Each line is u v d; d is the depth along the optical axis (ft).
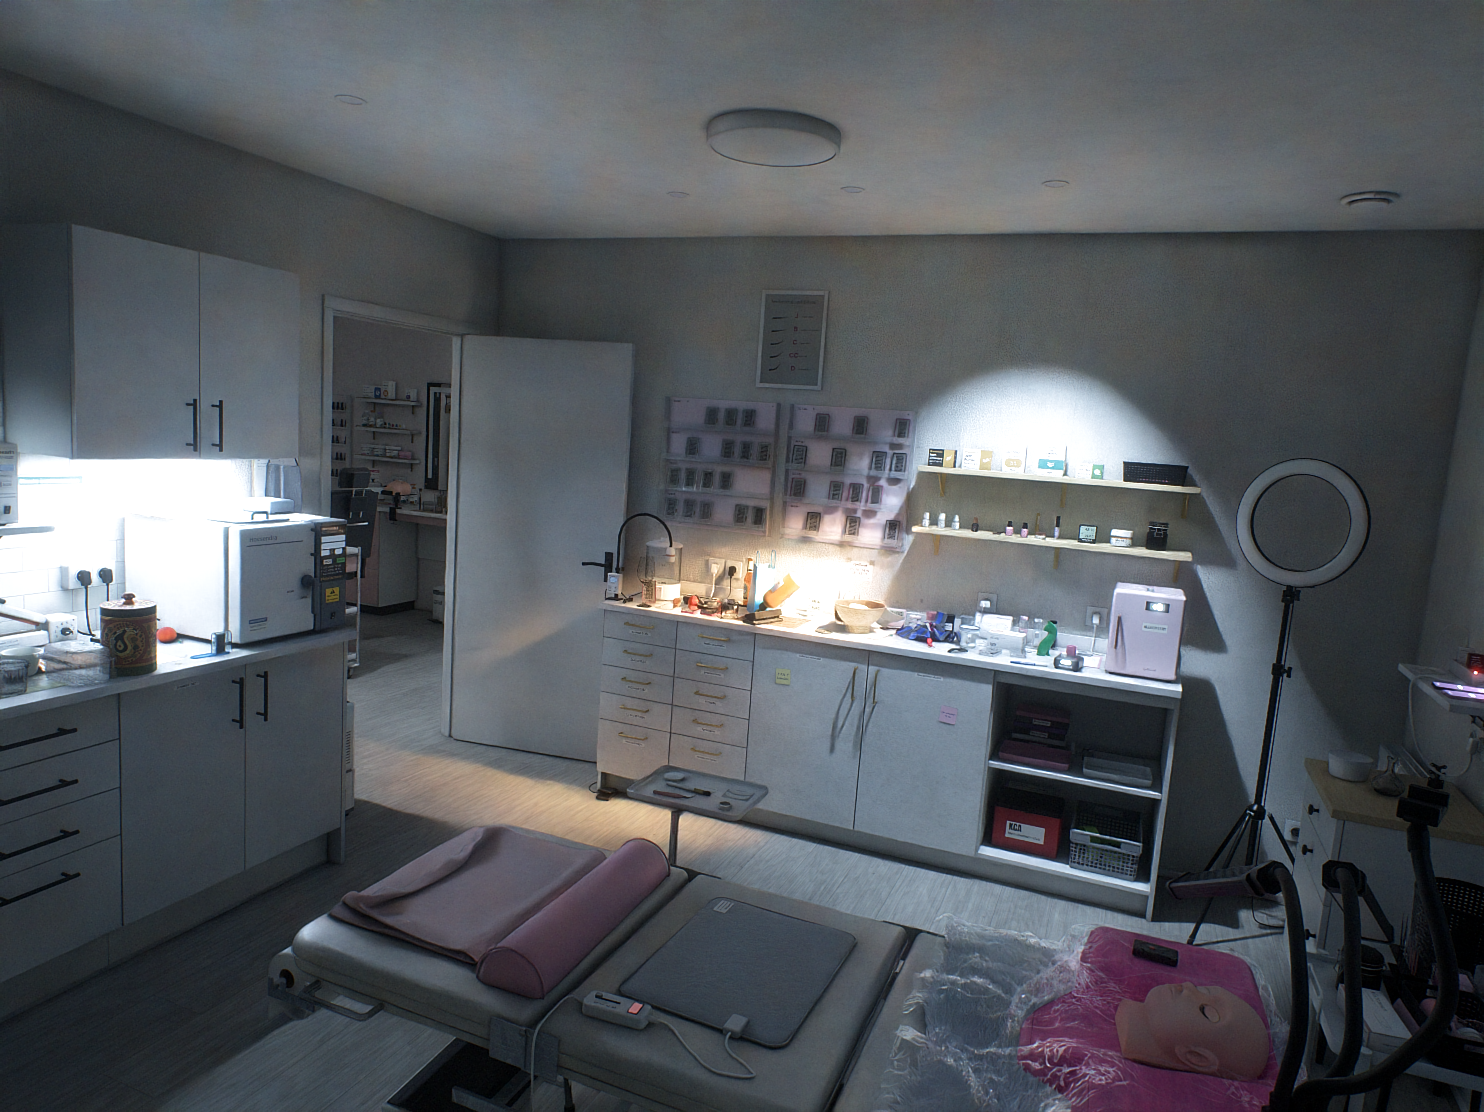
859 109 8.602
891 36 6.997
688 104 8.793
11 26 8.039
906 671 12.697
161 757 9.454
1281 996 10.419
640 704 14.302
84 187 10.003
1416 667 9.886
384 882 7.000
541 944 6.018
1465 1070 5.733
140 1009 8.851
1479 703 8.513
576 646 15.830
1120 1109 4.572
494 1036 5.679
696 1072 5.289
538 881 7.210
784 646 13.328
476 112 9.472
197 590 10.359
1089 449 13.070
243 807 10.427
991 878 12.755
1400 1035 5.858
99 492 10.485
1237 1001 5.150
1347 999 3.623
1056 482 13.274
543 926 6.187
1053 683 12.050
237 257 11.739
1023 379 13.310
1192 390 12.520
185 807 9.767
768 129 8.851
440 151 11.007
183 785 9.716
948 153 9.719
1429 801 3.586
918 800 12.803
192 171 11.076
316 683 11.176
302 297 12.692
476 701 16.417
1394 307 11.597
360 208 13.421
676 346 15.276
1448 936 3.274
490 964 5.927
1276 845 12.654
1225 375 12.358
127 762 9.132
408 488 25.265
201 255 10.119
